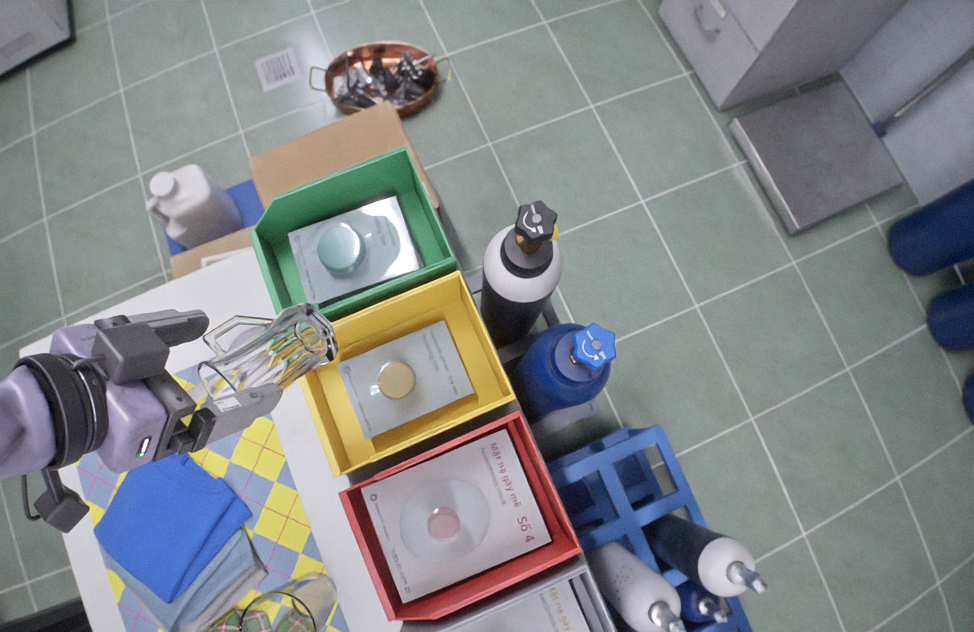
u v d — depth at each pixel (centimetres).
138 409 30.1
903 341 168.7
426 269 65.1
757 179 180.3
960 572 152.1
